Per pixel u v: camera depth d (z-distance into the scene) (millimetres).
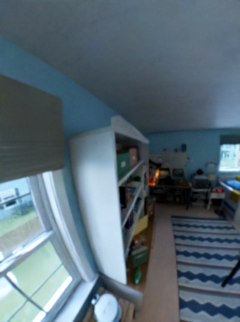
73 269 498
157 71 447
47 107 319
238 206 1371
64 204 429
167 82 543
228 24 138
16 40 173
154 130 2493
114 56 346
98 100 746
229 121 1321
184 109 1007
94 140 392
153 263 1112
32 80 277
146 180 1654
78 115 547
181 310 491
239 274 590
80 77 463
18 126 231
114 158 368
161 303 600
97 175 414
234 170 1998
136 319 488
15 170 237
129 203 658
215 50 249
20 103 226
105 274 586
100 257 546
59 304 325
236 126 1645
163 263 1082
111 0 133
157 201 2681
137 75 489
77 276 514
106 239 472
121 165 537
